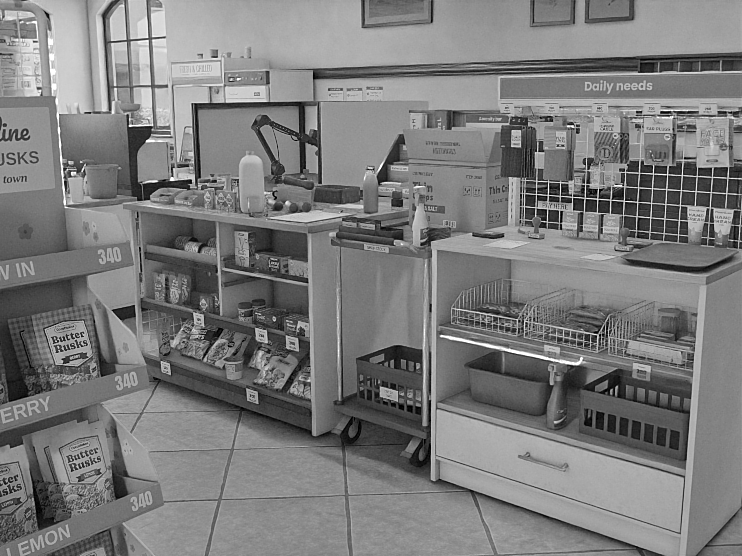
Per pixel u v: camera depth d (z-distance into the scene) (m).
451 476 3.133
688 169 4.302
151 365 4.253
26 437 1.928
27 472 1.800
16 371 1.928
